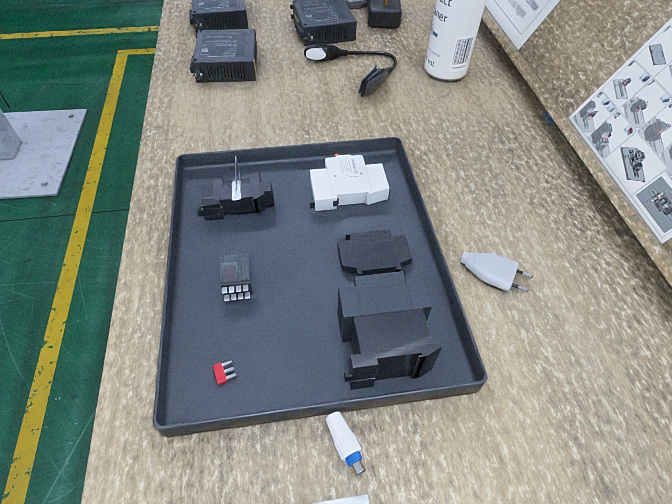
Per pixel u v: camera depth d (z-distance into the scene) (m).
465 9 0.605
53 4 2.500
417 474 0.359
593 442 0.376
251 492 0.349
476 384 0.380
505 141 0.608
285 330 0.429
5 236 1.516
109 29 2.348
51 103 1.961
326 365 0.409
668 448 0.374
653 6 0.528
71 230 1.537
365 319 0.386
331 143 0.563
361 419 0.384
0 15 2.416
